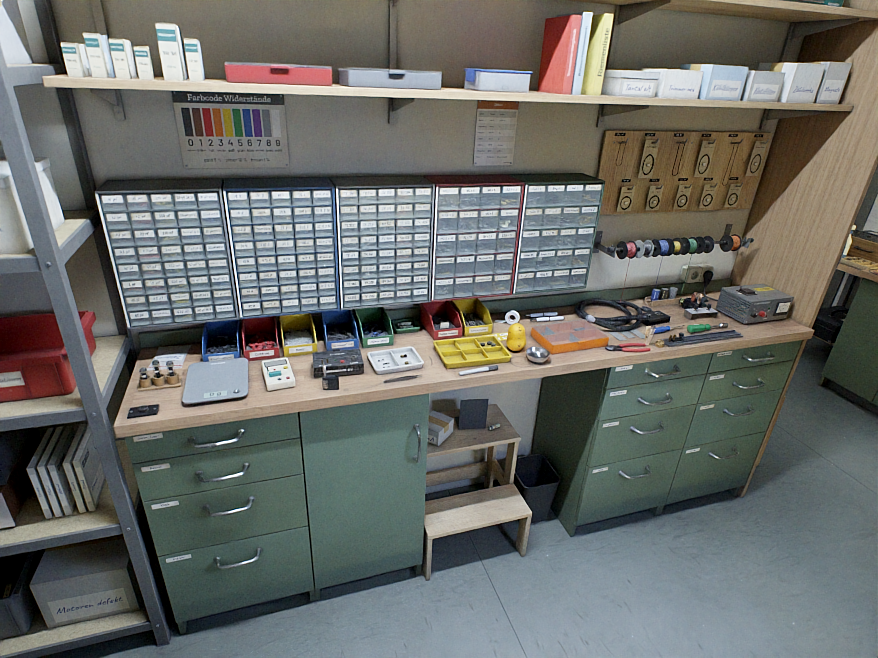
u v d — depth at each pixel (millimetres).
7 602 1569
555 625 1873
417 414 1664
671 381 1969
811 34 1962
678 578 2072
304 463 1611
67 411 1312
